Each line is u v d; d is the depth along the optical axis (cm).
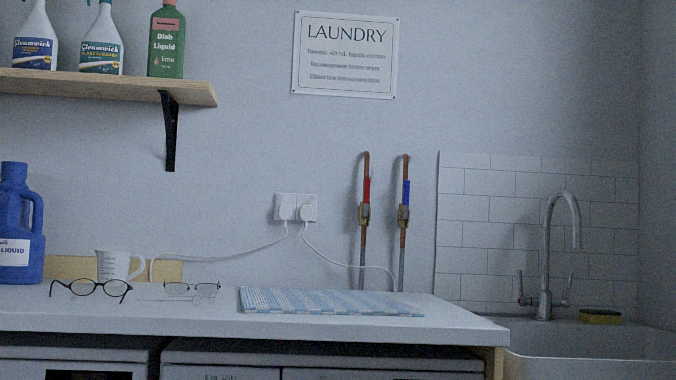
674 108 170.9
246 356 115.2
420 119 181.7
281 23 179.7
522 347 167.9
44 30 160.8
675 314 165.7
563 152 184.9
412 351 124.9
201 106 176.4
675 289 166.3
